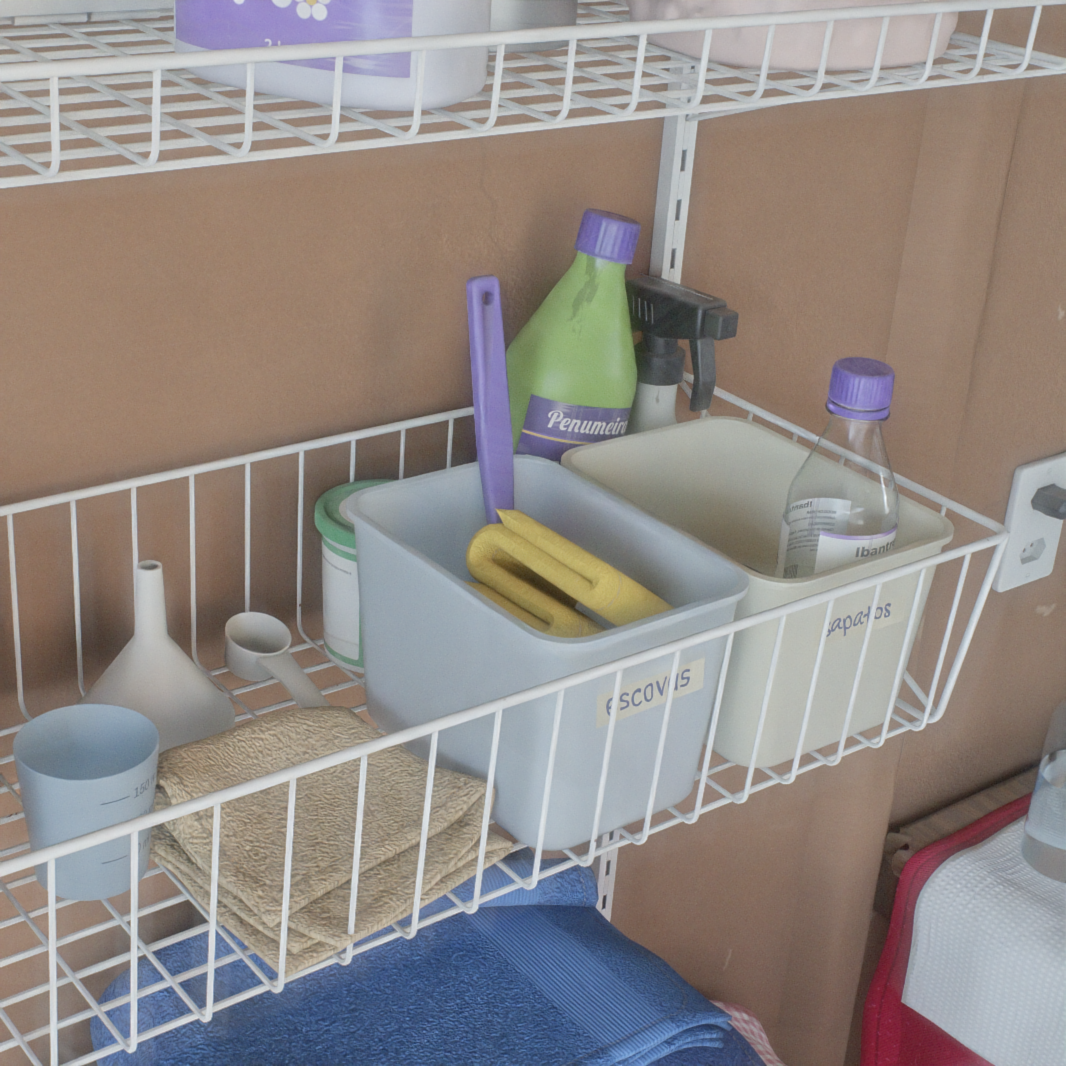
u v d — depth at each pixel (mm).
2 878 1050
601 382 1064
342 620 1040
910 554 965
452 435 1129
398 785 912
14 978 1083
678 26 716
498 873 1169
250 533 1063
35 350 933
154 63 586
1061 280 1464
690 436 1105
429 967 1127
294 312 1022
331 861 851
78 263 929
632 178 1138
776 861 1537
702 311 1073
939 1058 1588
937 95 1278
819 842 1552
